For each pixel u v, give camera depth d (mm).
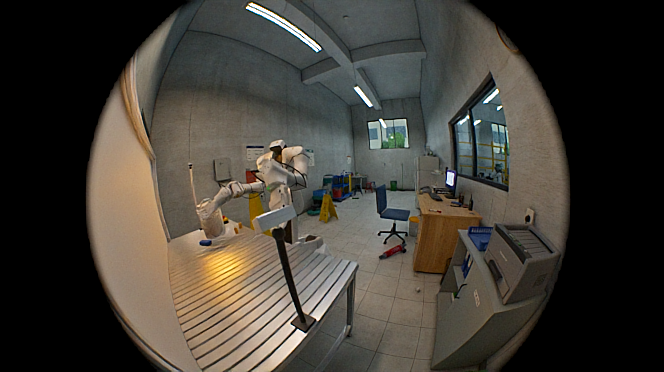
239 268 603
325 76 3239
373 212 3672
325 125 4741
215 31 852
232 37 1274
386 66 3054
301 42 2085
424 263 1307
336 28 1668
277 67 2609
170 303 229
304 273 593
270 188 503
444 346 356
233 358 170
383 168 6589
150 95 427
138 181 270
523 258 138
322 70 3030
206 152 1759
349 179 5560
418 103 4890
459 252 822
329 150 5071
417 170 3391
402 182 6092
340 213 3812
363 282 1394
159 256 373
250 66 2004
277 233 260
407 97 5024
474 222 946
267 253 758
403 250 1791
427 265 1290
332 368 519
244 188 910
